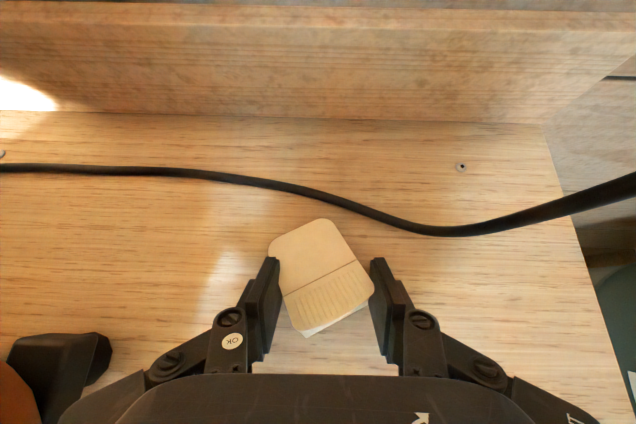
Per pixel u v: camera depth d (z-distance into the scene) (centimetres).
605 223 47.3
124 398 7.1
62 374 11.0
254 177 16.6
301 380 6.1
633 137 22.7
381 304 10.7
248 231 16.0
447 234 13.4
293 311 11.8
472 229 12.0
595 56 13.4
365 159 17.8
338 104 17.4
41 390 10.6
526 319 14.2
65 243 15.8
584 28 12.2
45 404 10.5
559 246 15.6
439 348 7.8
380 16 12.5
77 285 14.9
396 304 9.5
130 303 14.6
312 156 17.9
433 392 5.8
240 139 18.4
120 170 16.8
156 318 14.3
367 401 5.6
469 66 14.2
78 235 16.0
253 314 9.8
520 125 18.7
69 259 15.4
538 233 15.9
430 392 5.8
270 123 18.8
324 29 12.5
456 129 18.6
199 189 17.0
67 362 11.2
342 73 15.0
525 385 7.4
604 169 28.3
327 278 12.6
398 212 16.4
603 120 20.8
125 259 15.4
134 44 13.7
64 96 17.6
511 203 16.6
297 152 18.0
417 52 13.5
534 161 17.6
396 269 15.2
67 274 15.1
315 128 18.7
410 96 16.5
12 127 18.8
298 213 16.4
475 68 14.3
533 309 14.4
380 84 15.7
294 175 17.3
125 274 15.1
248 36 13.0
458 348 8.4
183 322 14.2
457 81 15.2
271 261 12.7
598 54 13.3
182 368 7.8
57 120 19.0
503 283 14.9
